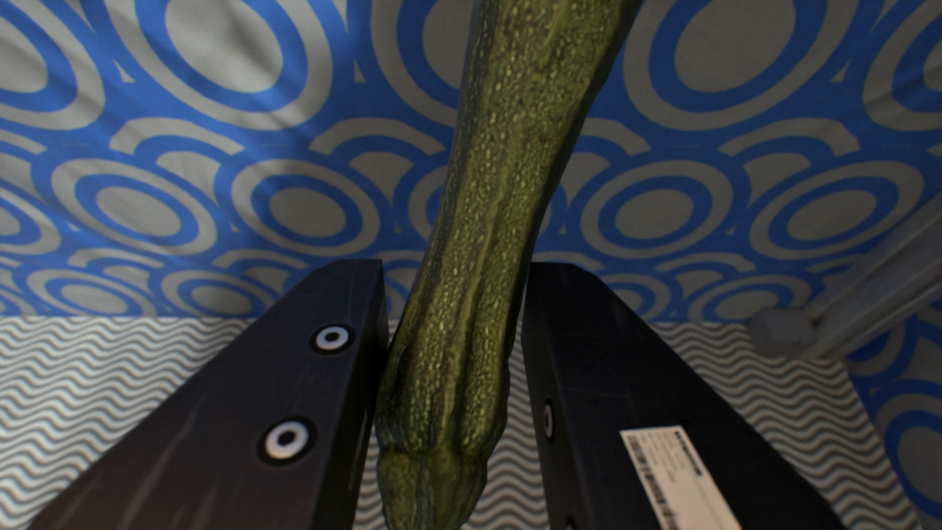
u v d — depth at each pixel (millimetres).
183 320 465
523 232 98
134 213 332
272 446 63
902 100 244
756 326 434
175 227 345
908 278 319
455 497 92
